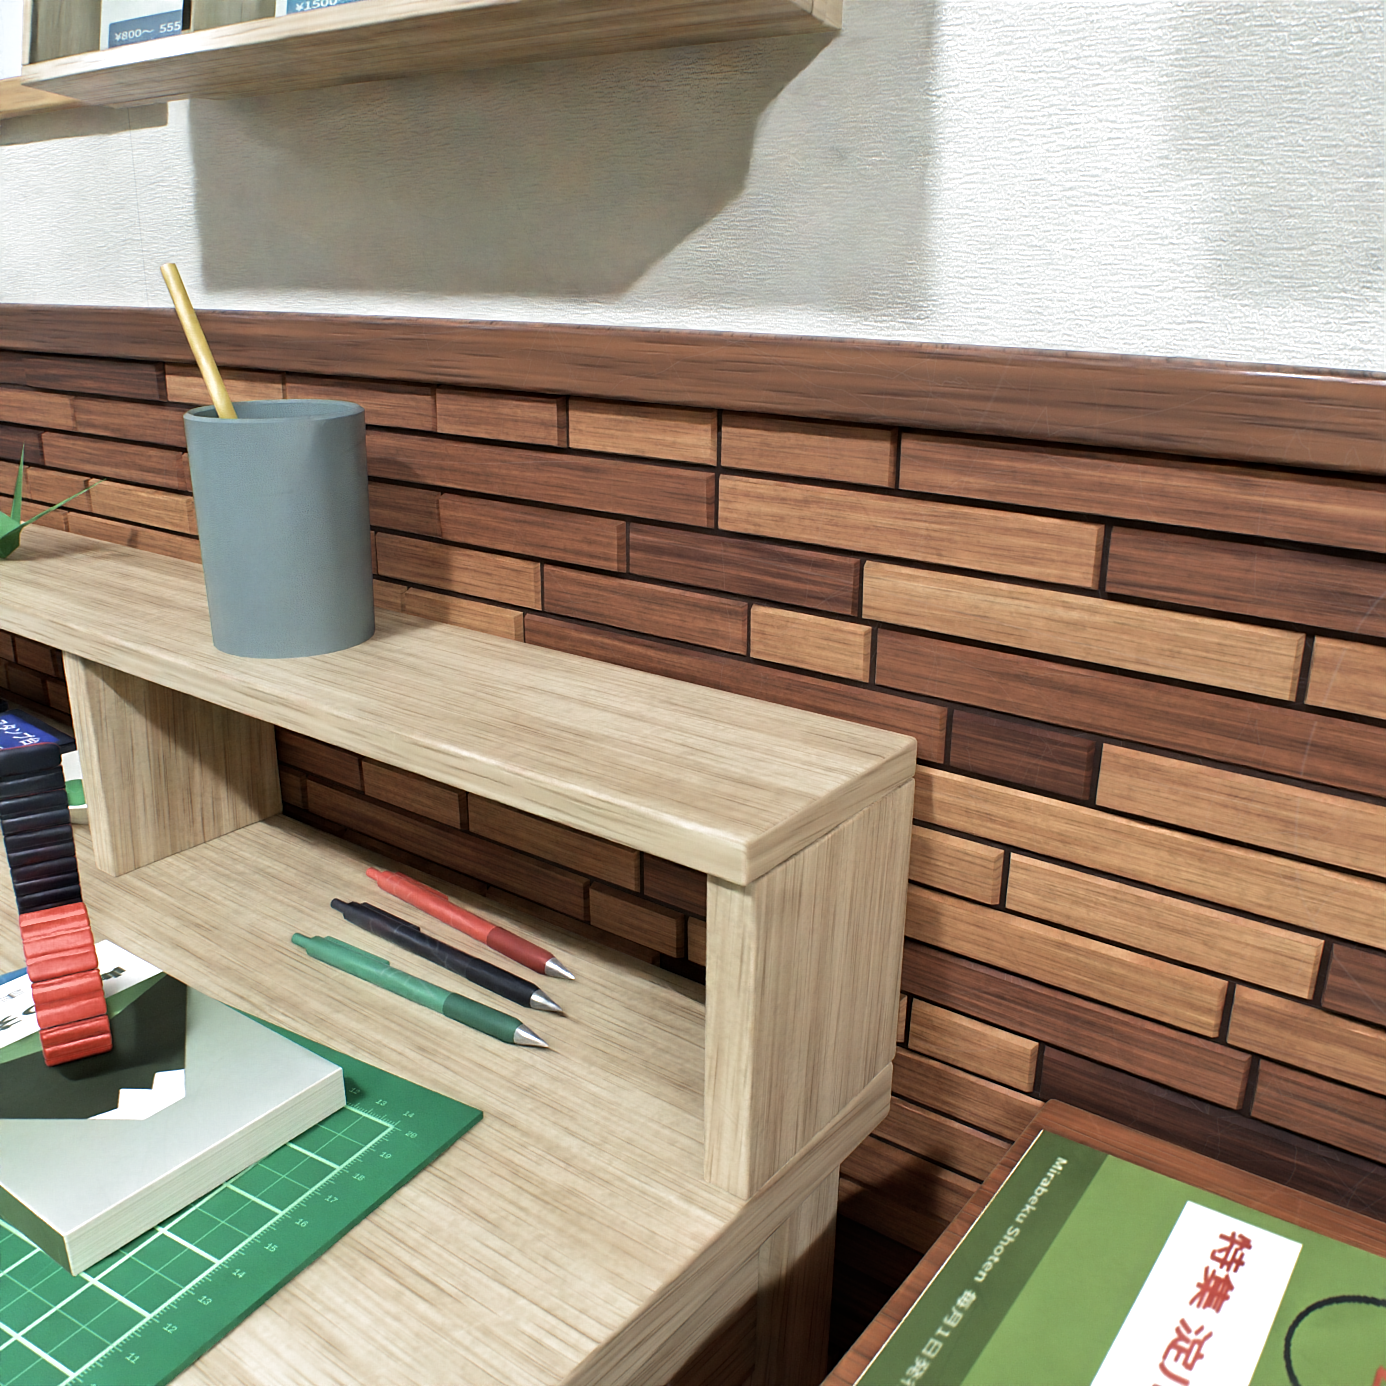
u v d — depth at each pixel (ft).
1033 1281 1.177
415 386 1.826
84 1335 1.152
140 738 2.024
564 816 1.340
